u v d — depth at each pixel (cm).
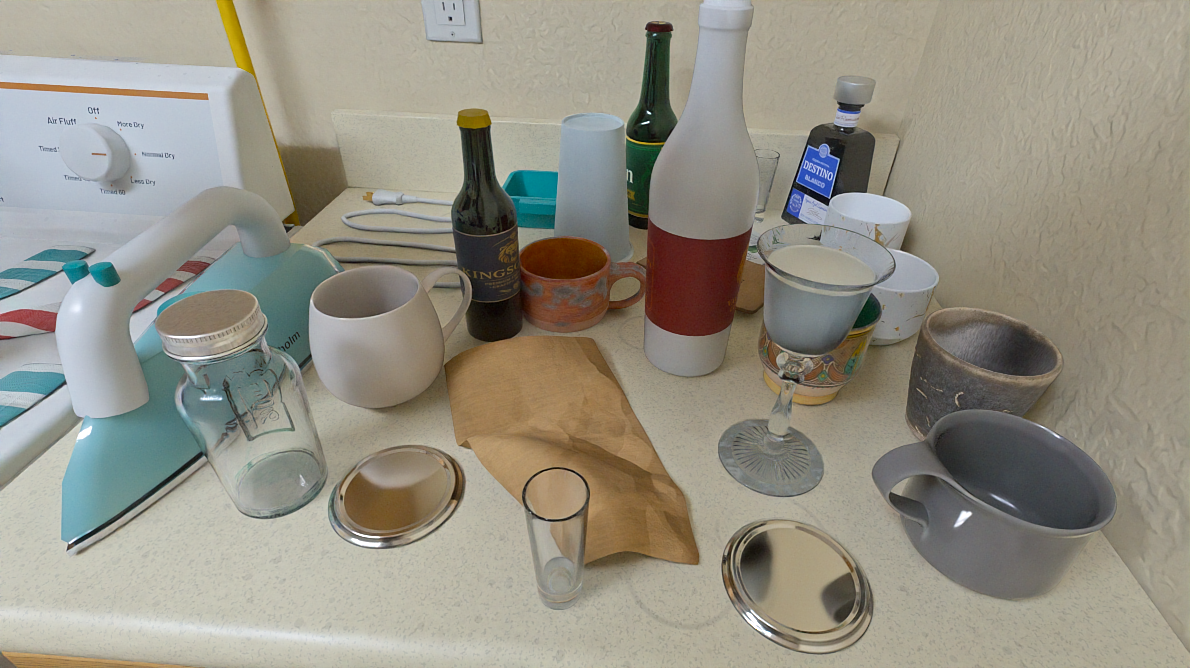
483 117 45.0
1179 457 34.8
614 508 36.0
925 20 68.6
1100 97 42.6
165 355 40.8
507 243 50.0
